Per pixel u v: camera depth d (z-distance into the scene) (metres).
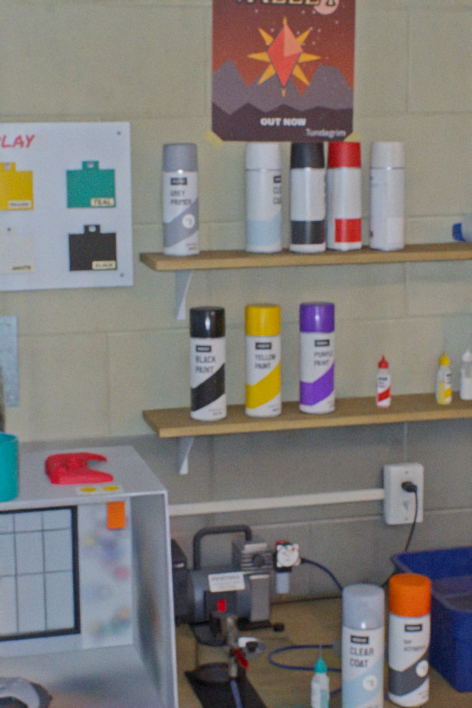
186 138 2.537
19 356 2.524
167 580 2.114
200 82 2.526
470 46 2.646
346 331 2.676
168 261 2.386
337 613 2.635
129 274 2.531
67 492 2.094
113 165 2.491
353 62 2.590
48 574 2.375
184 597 2.205
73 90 2.471
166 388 2.604
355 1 2.573
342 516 2.737
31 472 2.215
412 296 2.699
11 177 2.437
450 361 2.742
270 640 2.502
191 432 2.446
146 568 2.288
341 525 2.739
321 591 2.752
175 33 2.500
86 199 2.476
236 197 2.579
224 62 2.530
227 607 2.495
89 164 2.472
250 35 2.534
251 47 2.538
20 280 2.482
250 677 2.337
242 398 2.645
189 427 2.444
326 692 2.175
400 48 2.612
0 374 2.377
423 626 2.197
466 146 2.677
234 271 2.600
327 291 2.653
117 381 2.577
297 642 2.491
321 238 2.499
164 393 2.604
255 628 2.526
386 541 2.770
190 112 2.531
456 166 2.678
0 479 2.029
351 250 2.532
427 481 2.772
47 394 2.548
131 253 2.525
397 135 2.638
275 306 2.494
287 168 2.594
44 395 2.547
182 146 2.424
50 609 2.386
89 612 2.421
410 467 2.714
